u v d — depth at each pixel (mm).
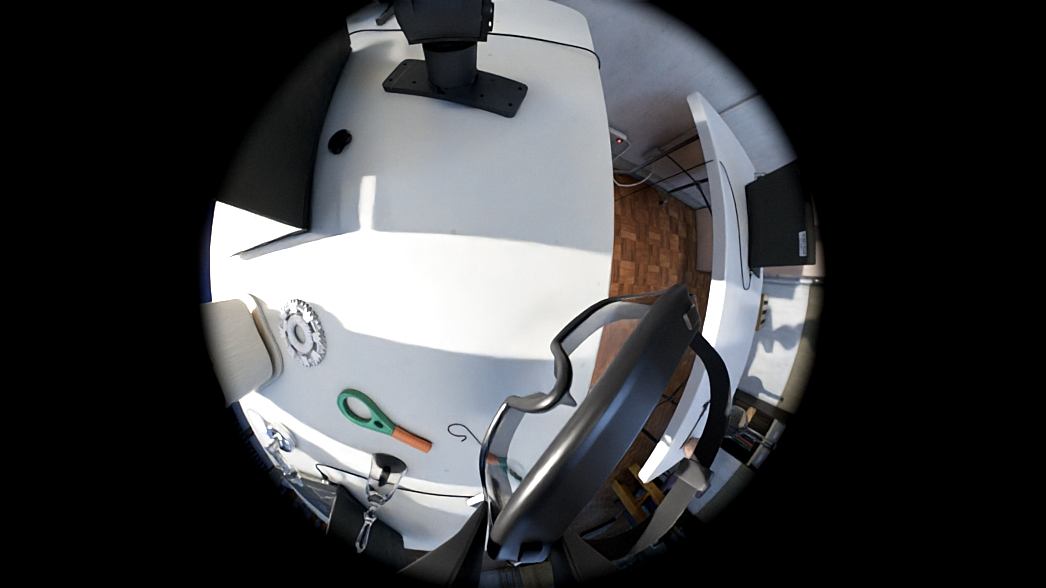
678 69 244
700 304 1343
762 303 813
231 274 104
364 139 145
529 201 192
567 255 206
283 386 141
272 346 130
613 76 377
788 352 601
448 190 175
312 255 147
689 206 1200
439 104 158
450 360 192
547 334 210
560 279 207
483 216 185
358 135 142
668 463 386
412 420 188
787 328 656
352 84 123
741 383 1046
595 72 190
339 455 166
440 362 190
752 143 325
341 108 128
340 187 147
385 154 155
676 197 1145
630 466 1447
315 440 155
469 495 219
